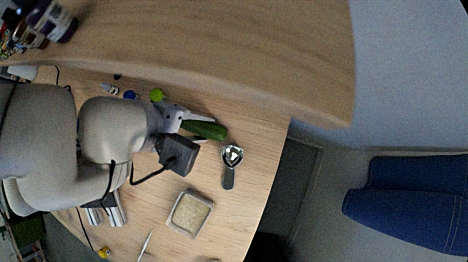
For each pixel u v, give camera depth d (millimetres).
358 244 477
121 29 67
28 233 682
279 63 66
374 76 171
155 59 66
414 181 295
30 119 56
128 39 67
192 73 66
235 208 399
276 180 1156
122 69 75
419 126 201
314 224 892
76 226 391
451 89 60
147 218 396
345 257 510
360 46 136
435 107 117
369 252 392
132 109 184
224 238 396
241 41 67
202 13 67
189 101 408
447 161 162
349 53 67
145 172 401
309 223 952
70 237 1115
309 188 1120
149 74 76
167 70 67
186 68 66
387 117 260
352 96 66
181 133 405
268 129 406
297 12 68
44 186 70
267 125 407
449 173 142
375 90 201
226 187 399
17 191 97
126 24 67
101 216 389
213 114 407
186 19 67
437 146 202
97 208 385
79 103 408
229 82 66
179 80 76
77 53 67
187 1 68
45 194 70
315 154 1164
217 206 399
